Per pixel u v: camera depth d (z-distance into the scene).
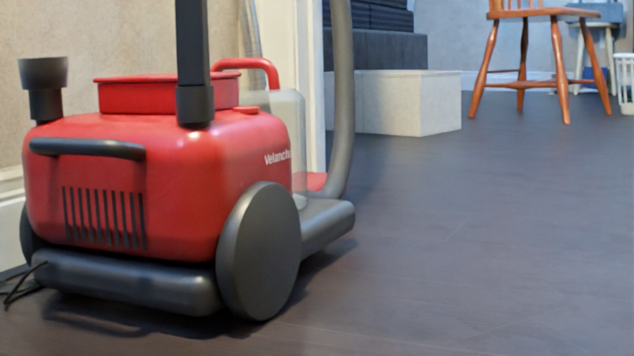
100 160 0.708
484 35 4.859
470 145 2.081
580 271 0.878
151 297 0.710
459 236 1.069
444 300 0.795
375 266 0.932
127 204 0.702
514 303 0.776
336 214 0.967
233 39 1.464
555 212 1.204
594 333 0.680
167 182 0.675
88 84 1.086
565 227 1.100
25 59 0.740
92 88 1.094
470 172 1.624
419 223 1.157
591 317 0.723
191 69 0.676
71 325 0.737
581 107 3.386
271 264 0.744
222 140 0.685
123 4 1.146
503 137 2.256
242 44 1.482
